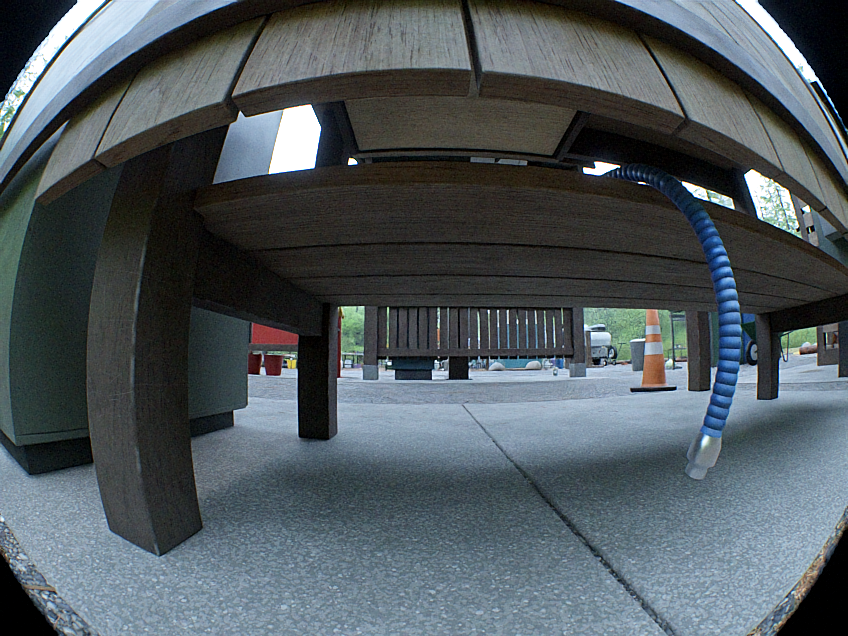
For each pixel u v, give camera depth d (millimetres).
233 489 338
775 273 321
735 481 246
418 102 618
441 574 204
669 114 131
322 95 148
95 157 140
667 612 105
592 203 240
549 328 3631
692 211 172
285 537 246
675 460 385
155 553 159
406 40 136
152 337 197
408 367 3671
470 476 444
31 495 127
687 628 81
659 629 93
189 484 222
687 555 156
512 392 1918
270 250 365
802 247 217
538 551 225
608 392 1602
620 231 288
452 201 257
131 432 169
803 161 126
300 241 339
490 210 271
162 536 171
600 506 293
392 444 648
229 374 686
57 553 87
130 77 150
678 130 144
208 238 287
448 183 231
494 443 663
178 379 227
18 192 179
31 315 191
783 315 592
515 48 134
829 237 529
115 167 304
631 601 131
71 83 139
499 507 329
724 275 151
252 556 203
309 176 235
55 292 232
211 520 248
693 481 292
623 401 1148
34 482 152
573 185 228
